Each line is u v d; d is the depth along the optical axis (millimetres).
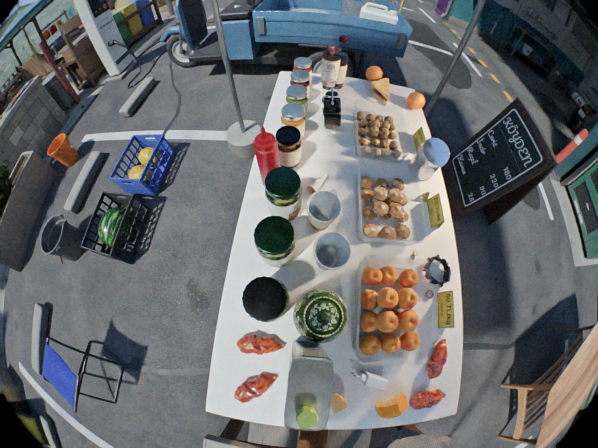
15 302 900
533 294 1096
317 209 557
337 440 656
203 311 1095
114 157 1568
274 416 364
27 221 1158
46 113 1511
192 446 733
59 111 1709
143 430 730
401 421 349
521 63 3317
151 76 2131
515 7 2439
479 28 3461
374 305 435
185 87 1973
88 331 961
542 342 915
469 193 1229
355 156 665
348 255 442
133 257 1191
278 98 785
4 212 871
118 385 832
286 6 1899
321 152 669
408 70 2214
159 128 1704
